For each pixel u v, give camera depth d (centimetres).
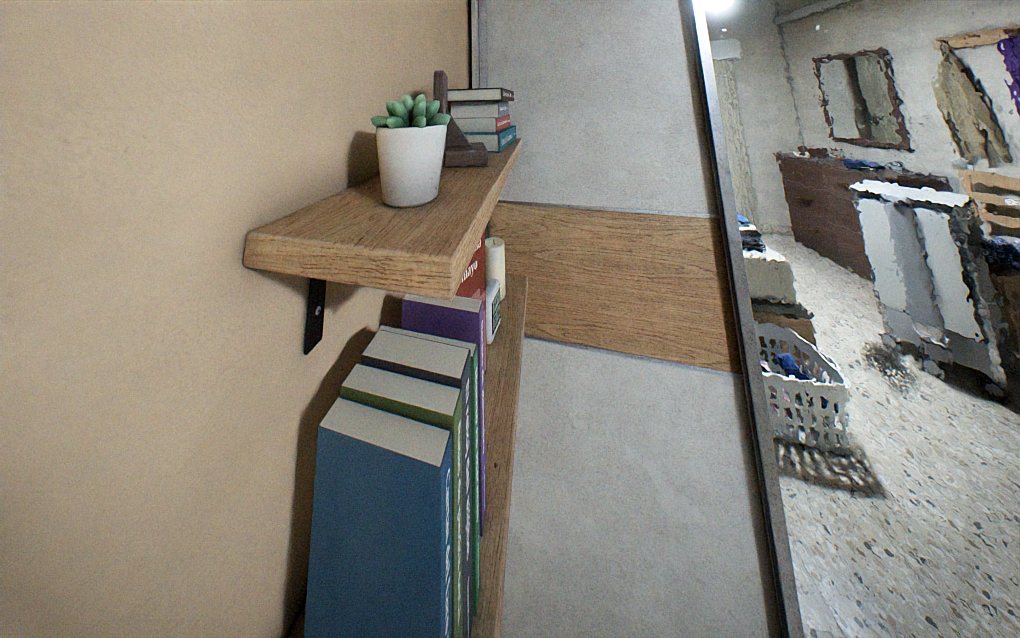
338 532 22.6
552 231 90.7
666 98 88.4
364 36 42.4
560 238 89.8
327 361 32.4
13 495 13.4
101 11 16.9
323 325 32.1
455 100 66.2
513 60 103.2
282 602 25.9
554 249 89.7
